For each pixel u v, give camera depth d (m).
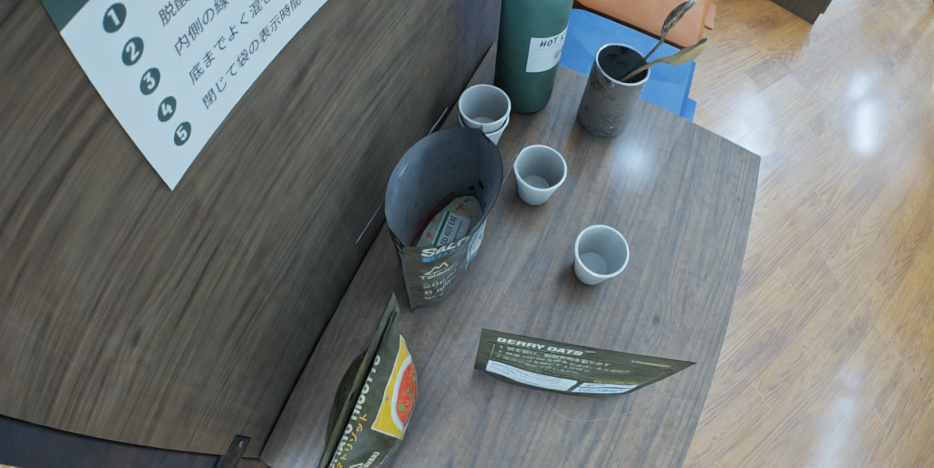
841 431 1.226
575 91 0.664
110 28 0.152
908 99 1.820
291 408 0.496
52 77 0.135
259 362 0.411
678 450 0.488
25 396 0.159
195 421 0.332
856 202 1.554
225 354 0.349
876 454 1.184
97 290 0.200
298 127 0.332
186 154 0.232
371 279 0.555
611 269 0.549
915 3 2.252
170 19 0.182
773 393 1.283
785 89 1.744
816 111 1.713
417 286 0.484
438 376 0.517
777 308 1.387
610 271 0.549
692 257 0.576
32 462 0.170
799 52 1.845
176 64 0.199
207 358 0.325
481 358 0.460
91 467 0.223
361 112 0.415
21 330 0.153
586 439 0.494
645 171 0.620
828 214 1.526
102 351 0.214
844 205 1.545
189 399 0.316
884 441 1.200
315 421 0.492
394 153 0.529
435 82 0.553
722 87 1.718
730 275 0.568
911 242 1.498
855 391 1.276
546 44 0.531
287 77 0.294
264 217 0.337
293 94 0.309
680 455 0.486
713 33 1.835
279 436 0.483
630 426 0.499
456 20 0.527
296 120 0.326
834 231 1.501
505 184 0.605
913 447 1.179
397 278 0.556
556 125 0.641
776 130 1.655
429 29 0.470
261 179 0.315
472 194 0.571
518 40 0.531
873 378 1.290
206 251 0.284
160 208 0.230
